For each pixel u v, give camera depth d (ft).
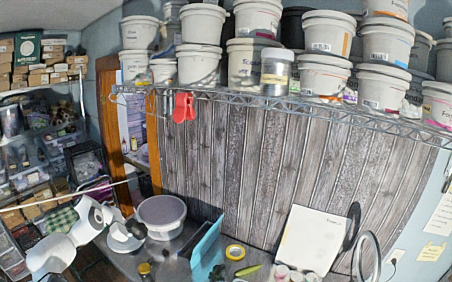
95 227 1.820
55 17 3.017
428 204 1.847
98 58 4.402
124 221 2.728
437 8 1.171
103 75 4.662
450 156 1.578
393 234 2.185
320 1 1.912
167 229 3.121
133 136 6.219
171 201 3.795
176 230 3.543
